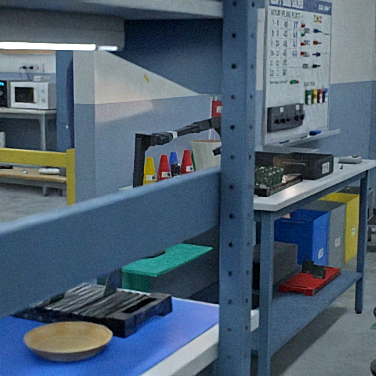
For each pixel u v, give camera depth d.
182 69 1.390
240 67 1.318
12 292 0.898
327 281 4.157
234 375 1.405
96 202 1.050
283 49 4.900
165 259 2.900
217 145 3.348
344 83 6.153
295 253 4.437
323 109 5.693
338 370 3.637
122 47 1.345
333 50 5.841
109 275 1.544
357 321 4.314
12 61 8.578
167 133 2.976
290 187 3.407
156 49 1.407
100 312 1.472
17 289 0.906
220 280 1.391
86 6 1.068
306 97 5.305
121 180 3.390
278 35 4.808
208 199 1.332
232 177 1.353
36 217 0.949
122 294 1.579
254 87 1.350
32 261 0.926
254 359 3.758
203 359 1.367
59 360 1.300
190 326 1.481
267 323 3.138
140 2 1.090
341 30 5.974
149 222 1.162
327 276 4.206
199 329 1.466
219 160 3.386
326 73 5.687
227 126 1.344
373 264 5.506
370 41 6.719
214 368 1.410
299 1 5.080
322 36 5.541
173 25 1.386
